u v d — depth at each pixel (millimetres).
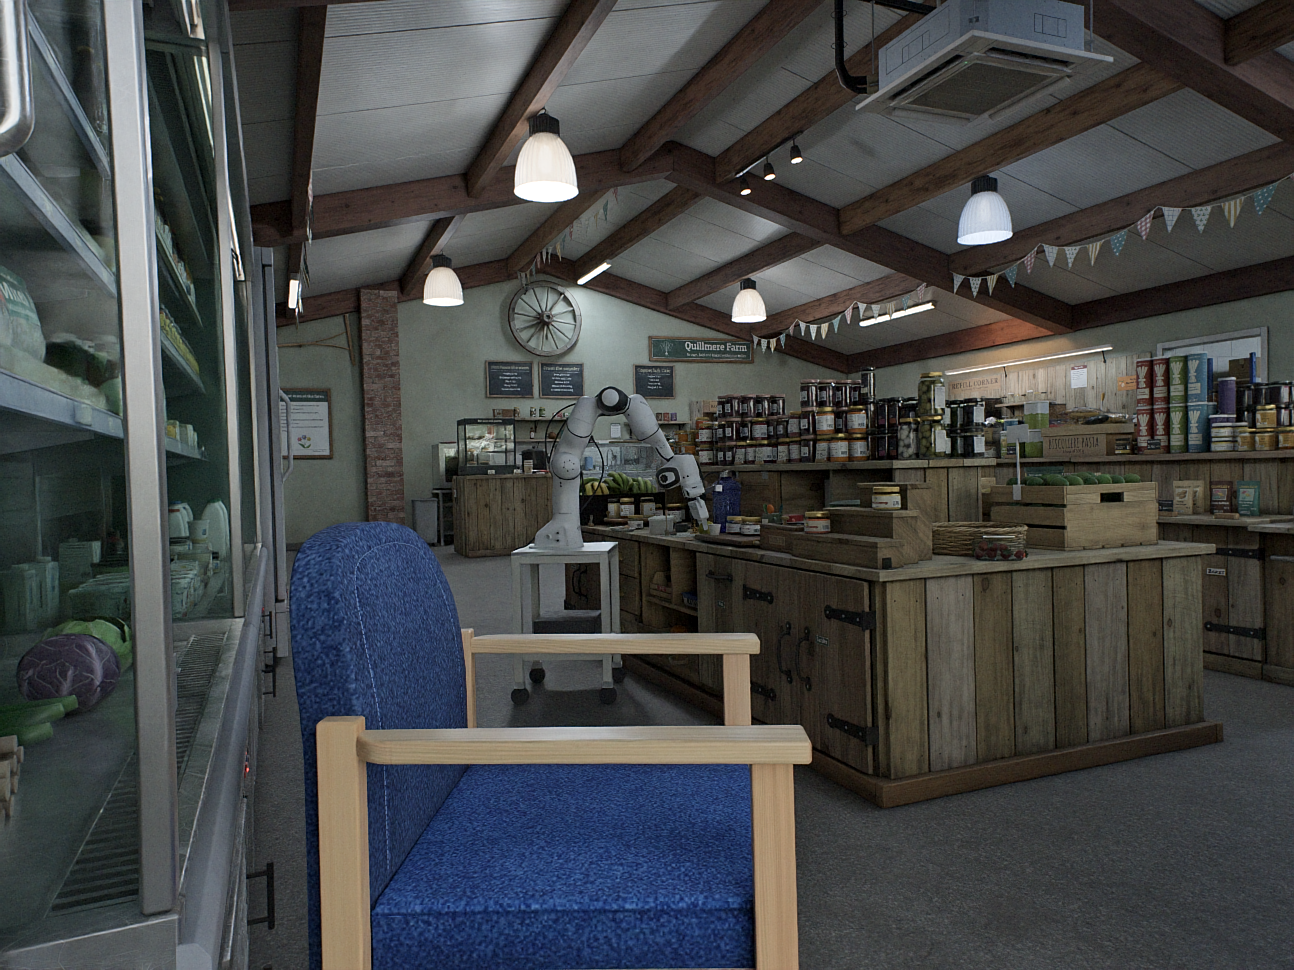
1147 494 2842
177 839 643
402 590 1103
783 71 6876
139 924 615
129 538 614
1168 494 4288
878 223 9206
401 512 11426
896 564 2391
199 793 884
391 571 1083
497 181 7700
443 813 1108
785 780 839
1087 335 10223
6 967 586
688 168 8405
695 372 13405
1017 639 2550
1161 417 4384
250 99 5068
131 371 610
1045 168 7492
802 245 9708
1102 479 2823
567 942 878
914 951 1658
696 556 3344
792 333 12482
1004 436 5234
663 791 1147
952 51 4563
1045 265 9392
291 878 2029
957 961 1624
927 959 1631
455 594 6711
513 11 4840
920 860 2030
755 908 845
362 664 914
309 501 11312
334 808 853
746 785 1180
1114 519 2788
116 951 609
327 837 854
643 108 7152
